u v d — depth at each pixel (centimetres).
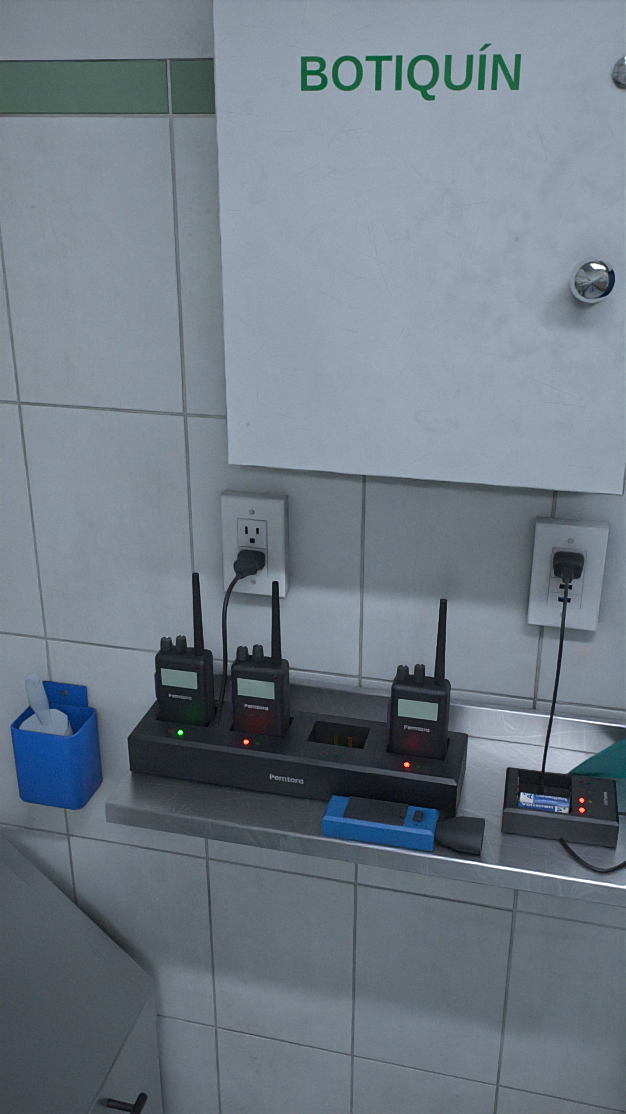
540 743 117.6
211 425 114.0
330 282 88.9
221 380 111.7
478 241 84.7
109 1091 128.9
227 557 117.5
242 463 97.4
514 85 79.6
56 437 119.2
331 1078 148.4
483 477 92.3
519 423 89.6
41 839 144.1
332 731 113.7
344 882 134.2
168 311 110.1
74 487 121.2
